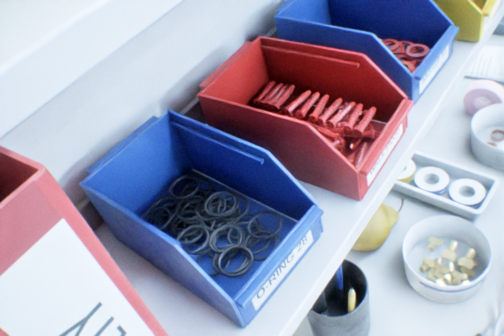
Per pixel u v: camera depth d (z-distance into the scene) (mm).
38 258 143
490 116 842
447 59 514
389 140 400
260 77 501
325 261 374
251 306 342
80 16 148
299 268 374
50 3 159
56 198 143
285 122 388
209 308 365
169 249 330
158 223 432
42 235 142
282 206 403
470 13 506
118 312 178
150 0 166
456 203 726
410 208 774
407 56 513
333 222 398
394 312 658
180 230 403
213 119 446
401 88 466
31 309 147
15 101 139
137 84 453
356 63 432
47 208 141
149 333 197
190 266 324
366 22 561
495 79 939
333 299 686
